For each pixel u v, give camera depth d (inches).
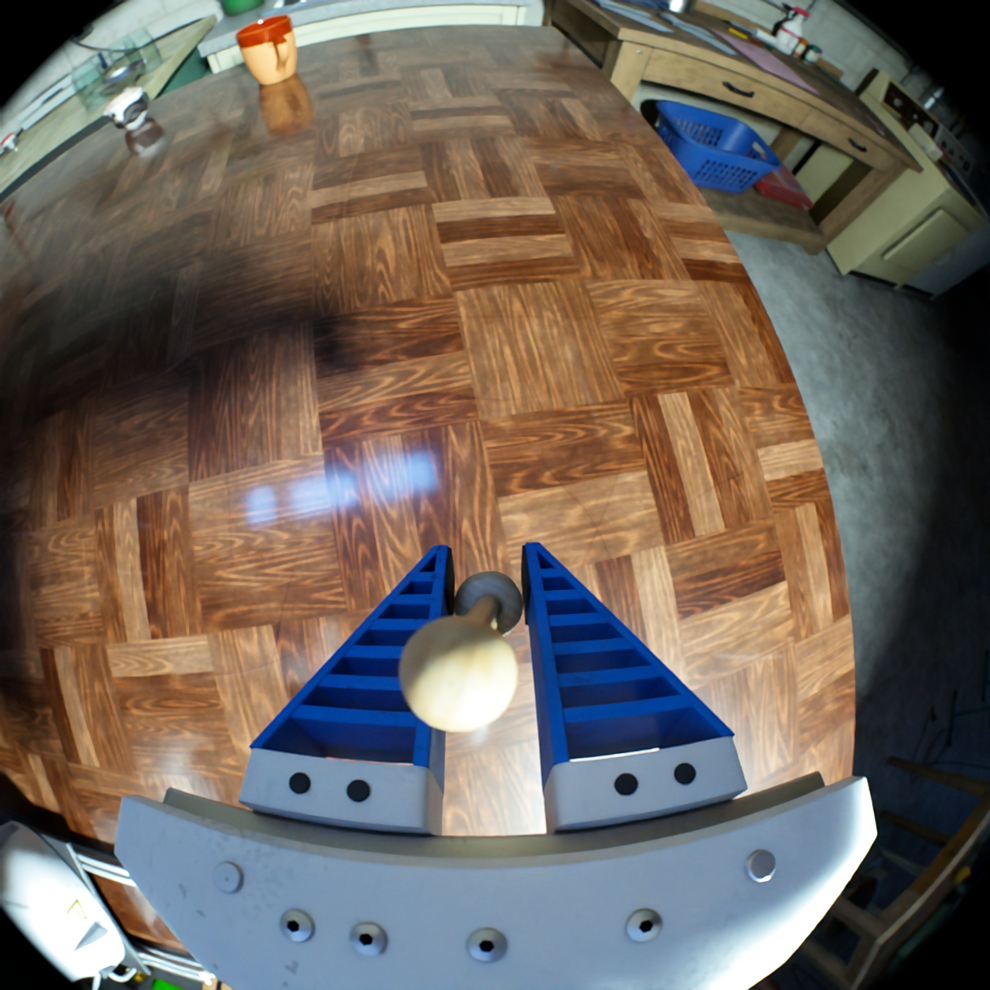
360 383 11.16
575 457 11.22
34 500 9.79
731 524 11.26
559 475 11.11
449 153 12.95
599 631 3.90
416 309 11.63
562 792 2.50
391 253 11.93
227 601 10.00
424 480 10.86
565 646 3.60
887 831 41.68
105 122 15.59
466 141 13.15
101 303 11.12
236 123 13.08
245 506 10.43
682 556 11.00
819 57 26.57
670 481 11.32
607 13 20.98
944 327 63.63
